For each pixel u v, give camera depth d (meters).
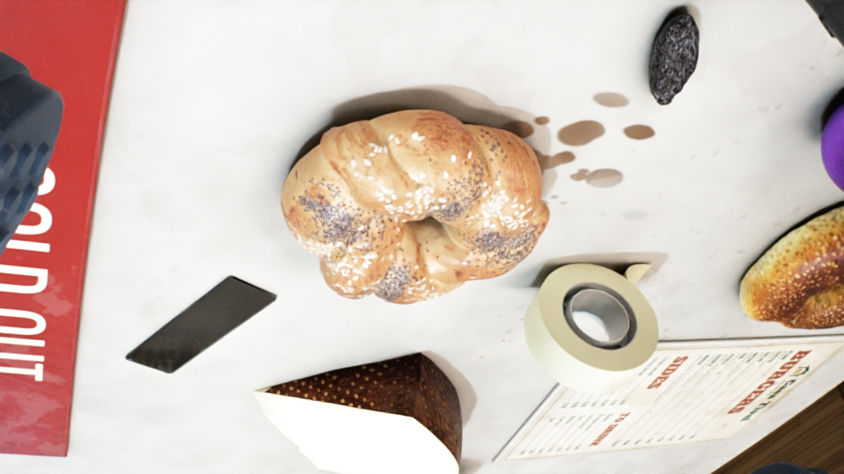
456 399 0.404
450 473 0.410
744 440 0.589
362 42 0.224
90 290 0.292
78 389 0.348
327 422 0.386
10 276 0.270
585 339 0.314
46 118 0.055
